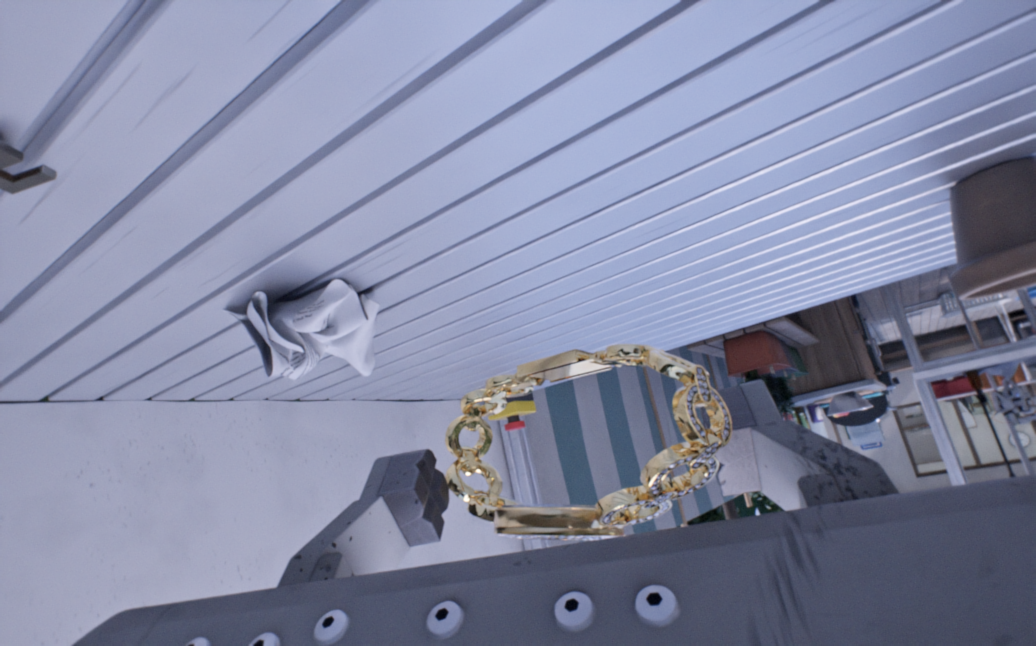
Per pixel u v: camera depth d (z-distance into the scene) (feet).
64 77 0.786
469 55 0.900
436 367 2.924
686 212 1.645
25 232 1.114
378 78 0.903
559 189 1.368
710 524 0.323
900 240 2.360
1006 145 1.641
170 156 1.048
